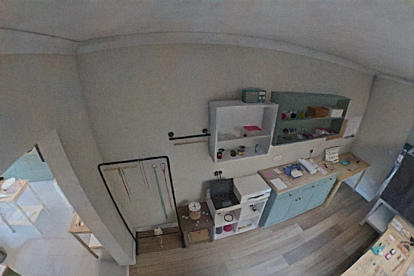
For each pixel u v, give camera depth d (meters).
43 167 2.813
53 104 0.790
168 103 1.505
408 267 0.753
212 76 1.492
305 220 2.379
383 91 2.041
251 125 1.869
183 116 1.608
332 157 2.570
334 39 0.854
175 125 1.630
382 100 2.098
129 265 1.749
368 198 2.511
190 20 0.830
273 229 2.297
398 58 0.717
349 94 2.140
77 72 1.100
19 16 0.275
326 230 2.135
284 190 1.886
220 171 2.050
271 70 1.613
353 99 2.229
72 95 1.034
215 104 1.500
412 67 0.769
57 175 0.946
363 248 1.684
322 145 2.502
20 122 0.510
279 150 2.218
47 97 0.726
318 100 1.982
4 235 1.554
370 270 0.913
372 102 2.311
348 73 1.929
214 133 1.570
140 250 1.974
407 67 0.849
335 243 1.894
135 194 1.903
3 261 1.177
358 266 0.994
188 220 1.967
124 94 1.347
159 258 1.894
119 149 1.577
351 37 0.685
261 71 1.591
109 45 1.098
